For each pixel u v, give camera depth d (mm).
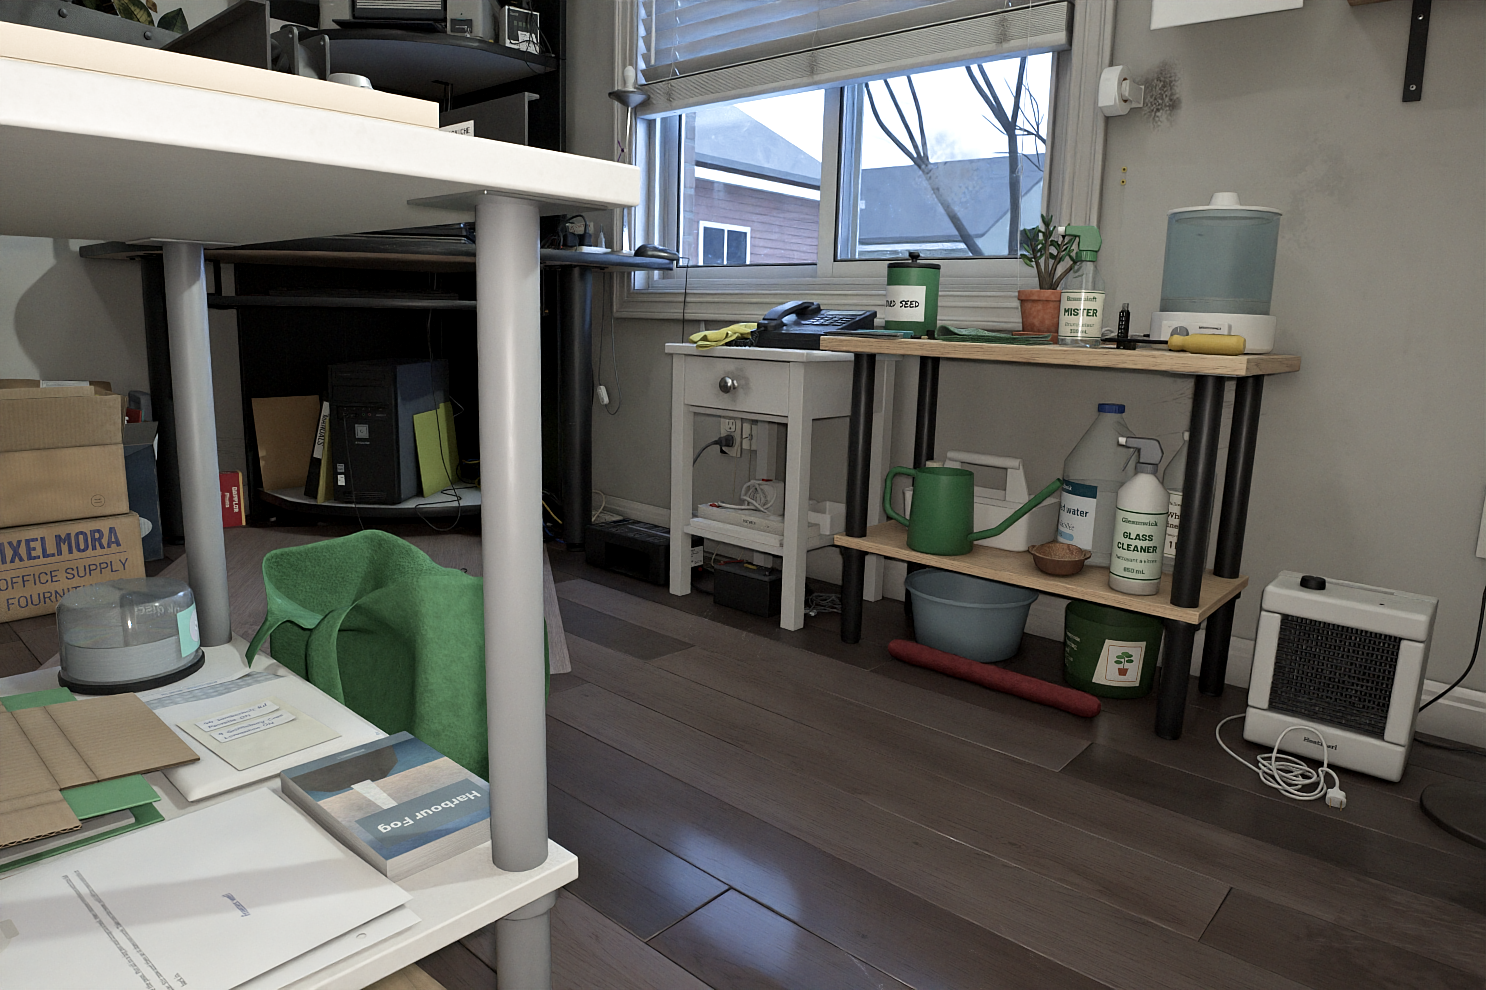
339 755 765
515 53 2412
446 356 2947
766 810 1161
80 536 1801
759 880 1013
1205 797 1217
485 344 581
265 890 599
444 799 702
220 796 727
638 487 2623
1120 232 1663
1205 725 1444
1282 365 1379
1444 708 1403
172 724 818
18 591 1729
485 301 575
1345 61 1398
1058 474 1798
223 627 1054
